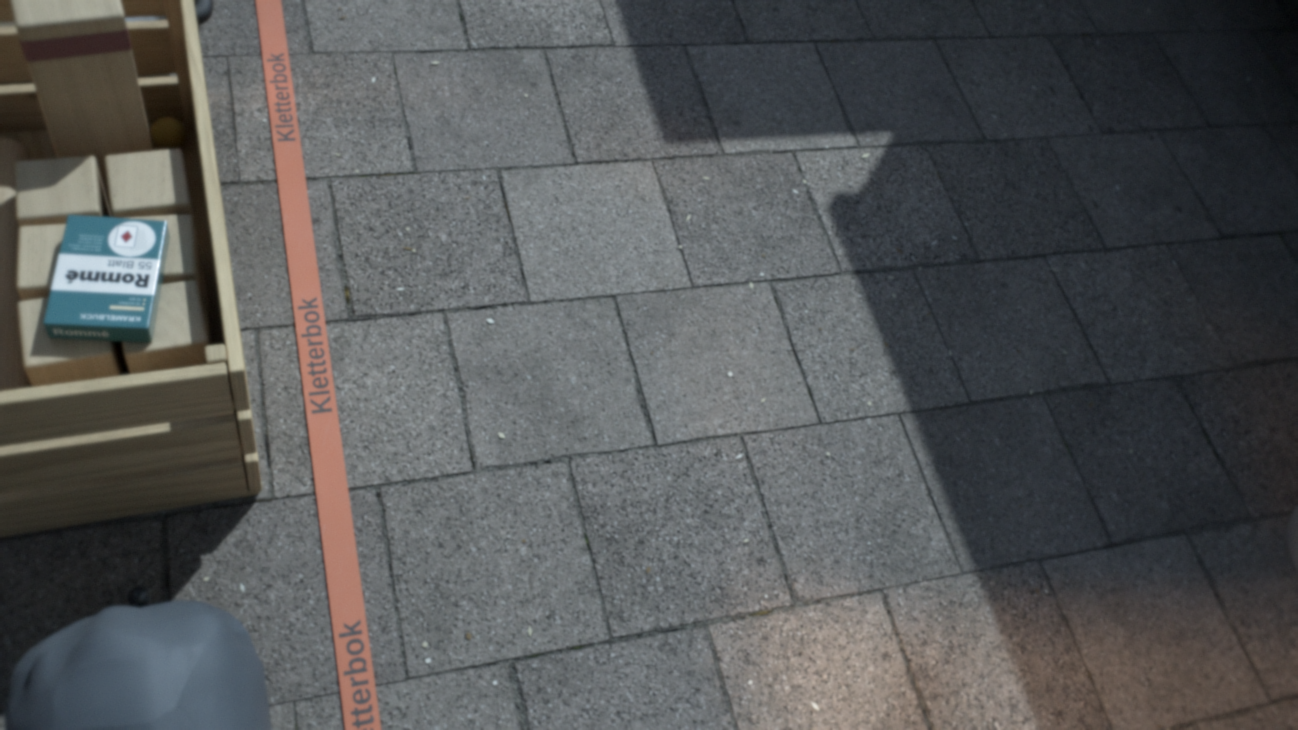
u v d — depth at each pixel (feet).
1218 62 4.912
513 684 2.913
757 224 3.886
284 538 2.981
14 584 2.785
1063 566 3.431
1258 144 4.675
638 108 4.055
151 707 2.310
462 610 2.981
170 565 2.885
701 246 3.785
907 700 3.106
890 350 3.722
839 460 3.462
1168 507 3.626
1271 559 3.603
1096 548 3.493
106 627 2.393
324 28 3.946
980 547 3.406
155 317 2.625
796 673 3.082
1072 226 4.200
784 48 4.381
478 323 3.450
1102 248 4.175
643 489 3.274
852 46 4.471
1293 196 4.550
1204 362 3.982
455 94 3.912
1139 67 4.779
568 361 3.446
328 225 3.522
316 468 3.092
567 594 3.063
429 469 3.169
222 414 2.616
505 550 3.092
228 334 2.529
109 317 2.549
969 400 3.688
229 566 2.914
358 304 3.397
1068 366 3.844
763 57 4.330
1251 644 3.425
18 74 3.234
